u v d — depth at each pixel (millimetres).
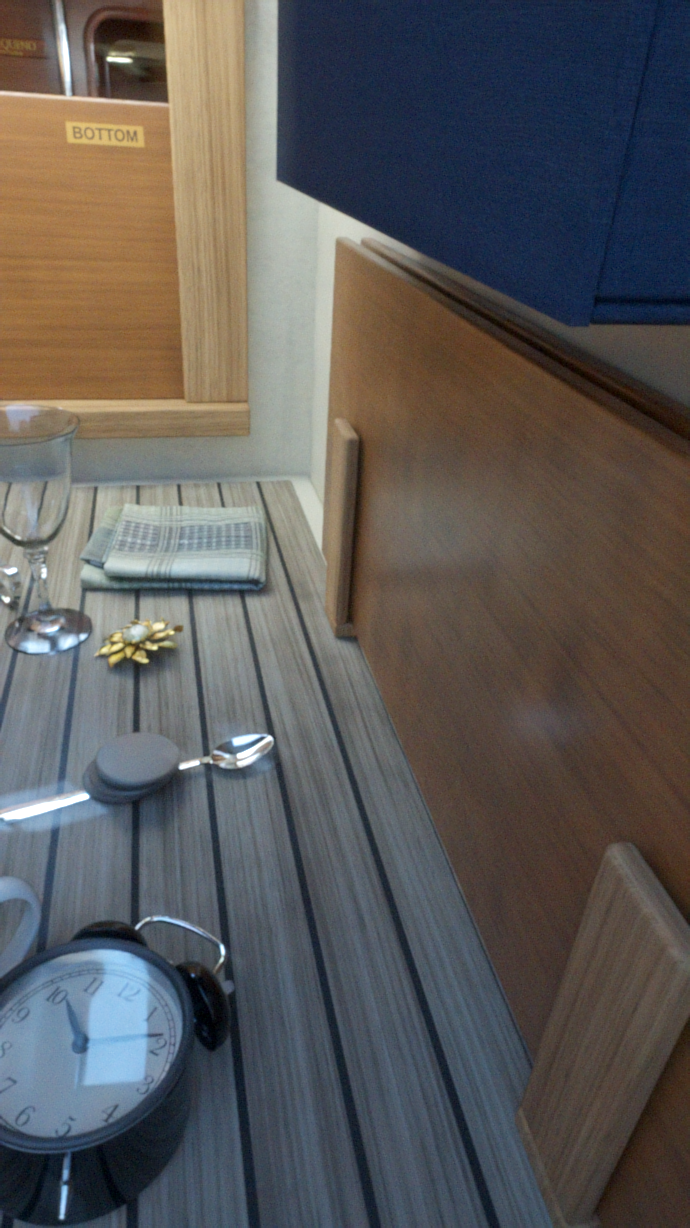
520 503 351
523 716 363
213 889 472
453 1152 358
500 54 192
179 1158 350
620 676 281
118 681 639
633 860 265
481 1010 417
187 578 764
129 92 8148
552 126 174
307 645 699
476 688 418
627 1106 273
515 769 375
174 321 906
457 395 416
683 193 166
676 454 243
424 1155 357
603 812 299
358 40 283
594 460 288
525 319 412
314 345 966
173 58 764
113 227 843
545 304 186
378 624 610
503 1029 408
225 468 1028
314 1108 371
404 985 426
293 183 489
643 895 253
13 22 4028
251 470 1037
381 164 291
